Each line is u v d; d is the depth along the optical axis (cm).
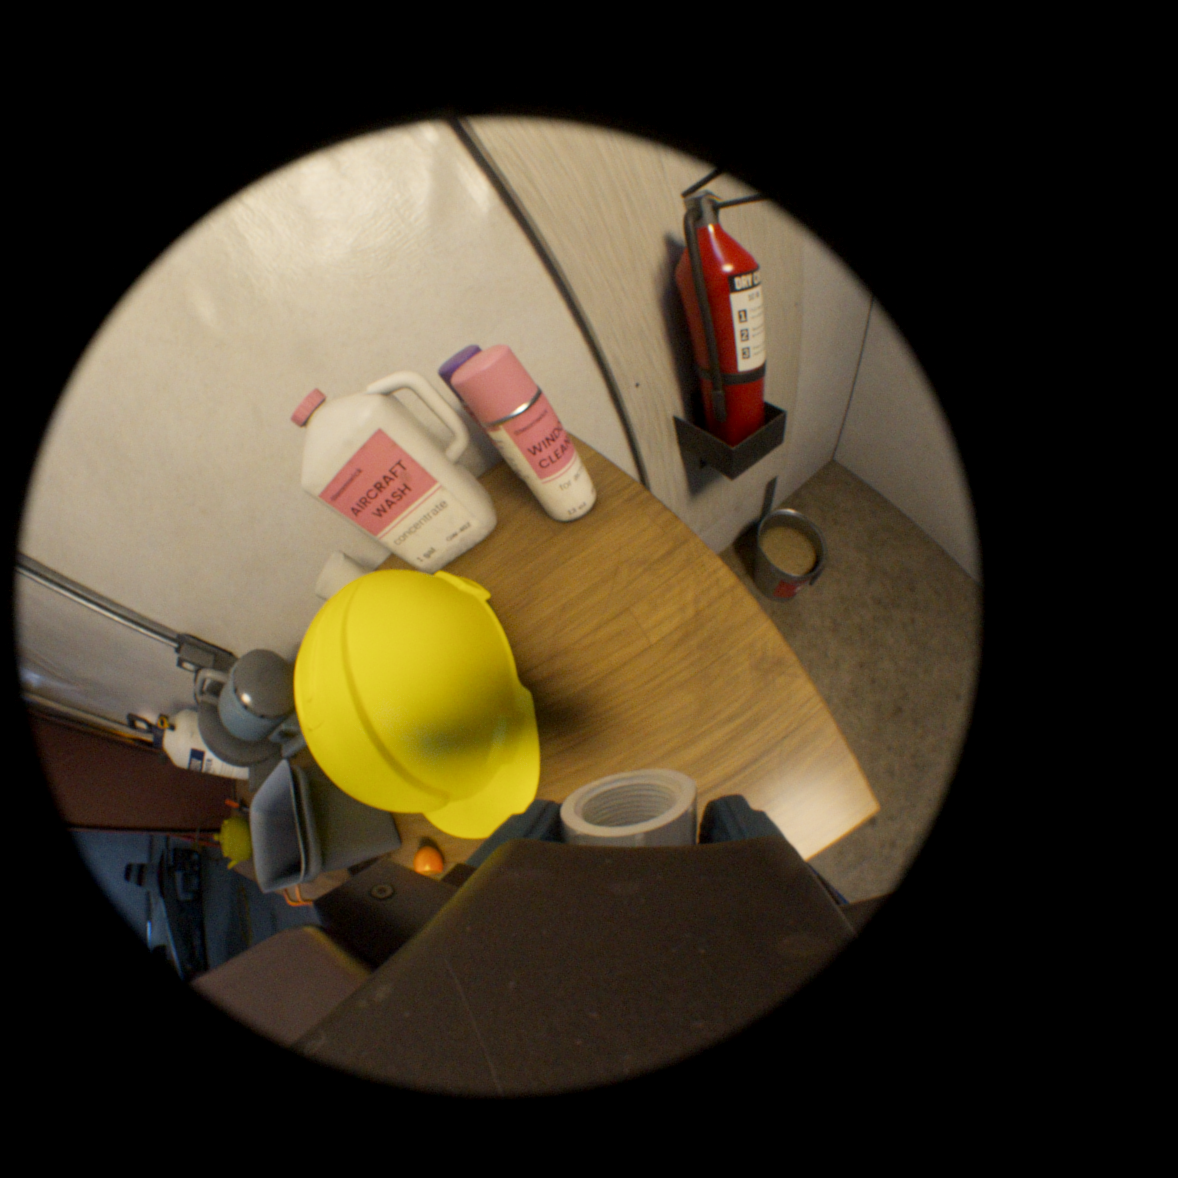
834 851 33.4
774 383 38.9
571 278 23.5
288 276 16.0
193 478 29.5
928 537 35.8
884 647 44.9
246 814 60.7
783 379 37.9
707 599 20.7
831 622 62.1
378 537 35.3
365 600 20.2
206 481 31.3
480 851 5.4
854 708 47.6
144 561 32.6
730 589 19.7
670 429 47.4
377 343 28.4
